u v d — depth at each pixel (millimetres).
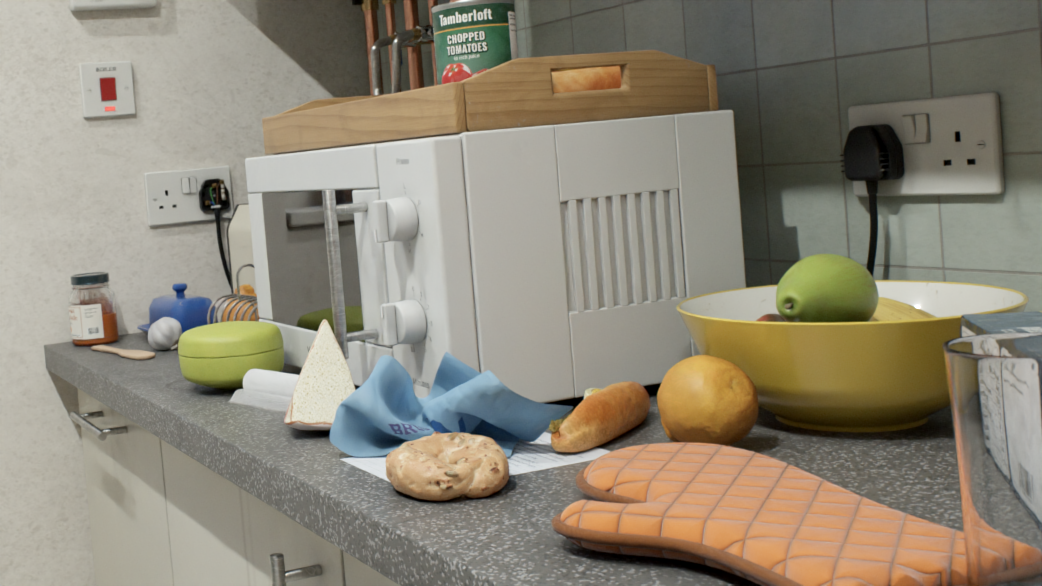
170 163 1944
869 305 946
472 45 1087
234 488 1210
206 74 1962
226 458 1101
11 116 1862
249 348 1306
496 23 1086
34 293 1876
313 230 1311
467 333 1052
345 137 1255
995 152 1007
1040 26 970
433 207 1047
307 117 1337
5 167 1859
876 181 1105
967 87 1034
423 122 1106
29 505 1877
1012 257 1011
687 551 665
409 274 1100
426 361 1086
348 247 1233
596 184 1092
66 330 1892
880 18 1108
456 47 1095
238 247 1829
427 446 900
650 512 695
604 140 1095
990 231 1027
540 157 1073
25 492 1874
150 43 1931
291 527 1074
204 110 1961
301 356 1356
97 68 1894
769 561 618
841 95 1157
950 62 1047
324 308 1304
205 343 1312
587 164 1089
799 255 1225
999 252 1021
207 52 1962
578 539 704
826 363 887
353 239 1220
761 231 1269
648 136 1110
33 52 1871
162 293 1942
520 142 1066
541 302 1075
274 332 1334
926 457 848
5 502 1865
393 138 1161
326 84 2030
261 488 1022
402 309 1077
